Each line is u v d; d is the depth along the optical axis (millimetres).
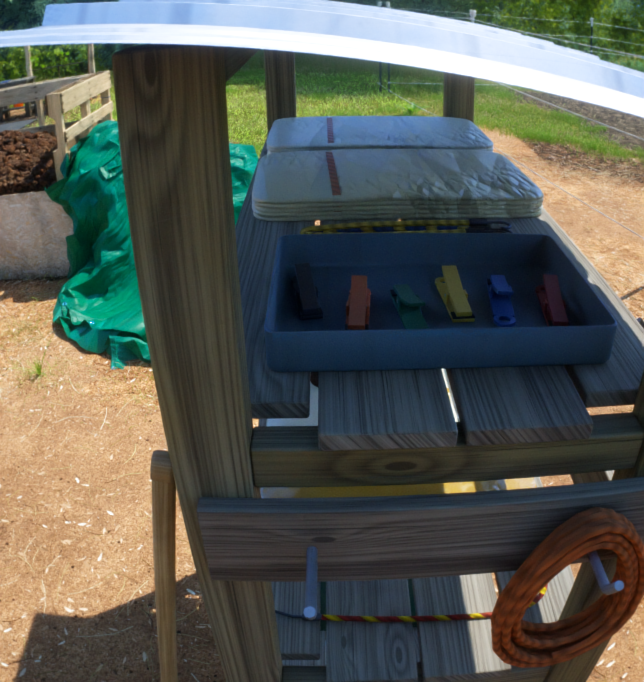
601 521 526
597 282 779
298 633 815
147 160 427
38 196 3909
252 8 489
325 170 1089
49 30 400
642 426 559
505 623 586
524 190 990
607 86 503
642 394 562
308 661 1197
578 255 852
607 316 618
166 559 641
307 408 585
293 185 1016
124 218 3799
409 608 847
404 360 611
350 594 873
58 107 3634
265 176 1064
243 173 3808
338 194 969
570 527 539
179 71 396
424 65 354
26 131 4685
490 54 498
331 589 883
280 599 868
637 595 574
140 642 1809
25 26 15024
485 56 497
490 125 7969
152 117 412
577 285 702
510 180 1038
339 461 561
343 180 1035
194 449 550
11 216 3972
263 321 709
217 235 455
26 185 3899
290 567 596
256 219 985
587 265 824
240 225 965
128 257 3856
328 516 561
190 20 485
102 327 3310
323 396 587
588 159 6624
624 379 592
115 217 3763
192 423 536
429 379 605
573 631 637
